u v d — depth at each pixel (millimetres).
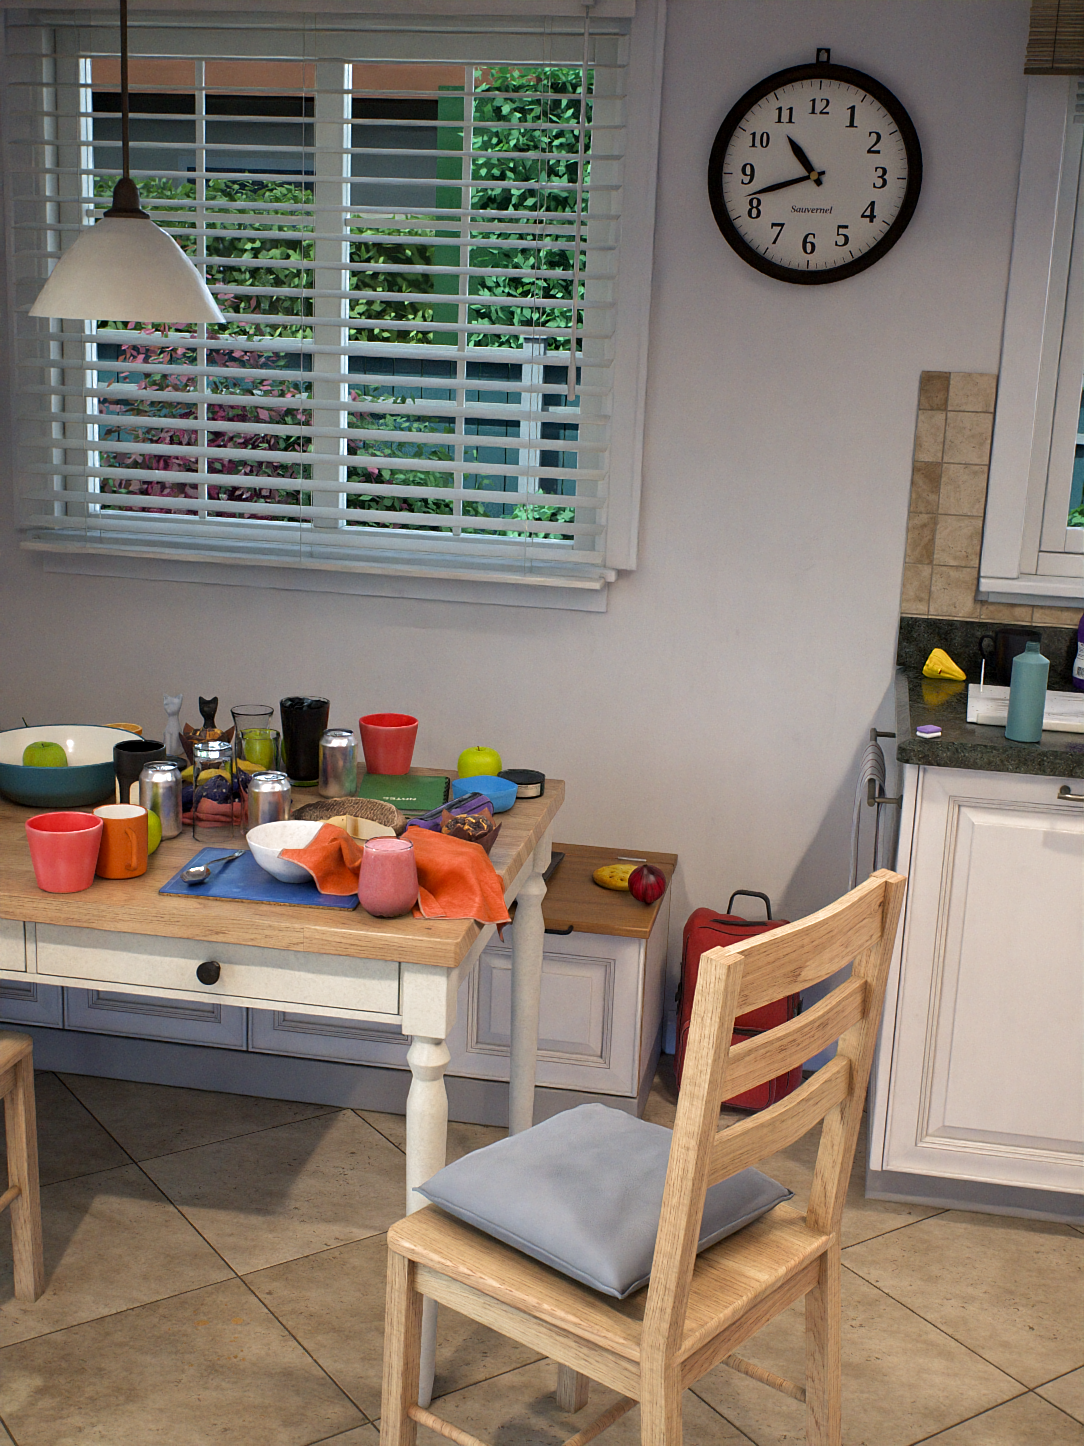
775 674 3686
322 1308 2900
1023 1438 2641
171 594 3898
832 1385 2346
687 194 3502
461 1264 2198
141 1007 3643
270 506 3727
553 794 3144
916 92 3381
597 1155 2282
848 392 3530
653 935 3538
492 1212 2214
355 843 2660
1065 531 3584
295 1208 3206
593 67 3367
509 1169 2256
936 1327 2919
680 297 3549
